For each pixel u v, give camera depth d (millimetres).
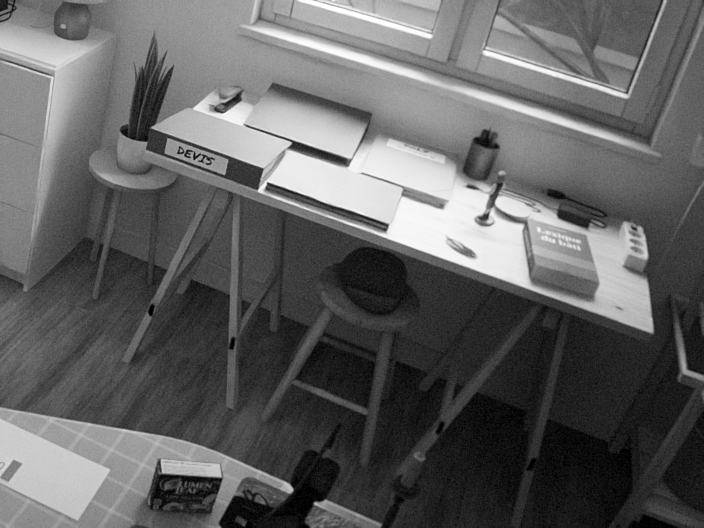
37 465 1217
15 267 2940
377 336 2870
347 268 2407
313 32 2719
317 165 2345
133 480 1212
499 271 2018
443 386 2768
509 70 2445
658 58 2228
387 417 2615
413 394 2721
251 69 2774
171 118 2440
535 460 2160
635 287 2017
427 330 2783
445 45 2512
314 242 2876
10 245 2917
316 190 2219
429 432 2304
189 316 2963
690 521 2118
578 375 2576
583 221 2261
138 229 3202
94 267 3154
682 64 2195
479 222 2206
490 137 2417
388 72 2533
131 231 3220
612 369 2515
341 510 1197
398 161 2422
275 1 2722
